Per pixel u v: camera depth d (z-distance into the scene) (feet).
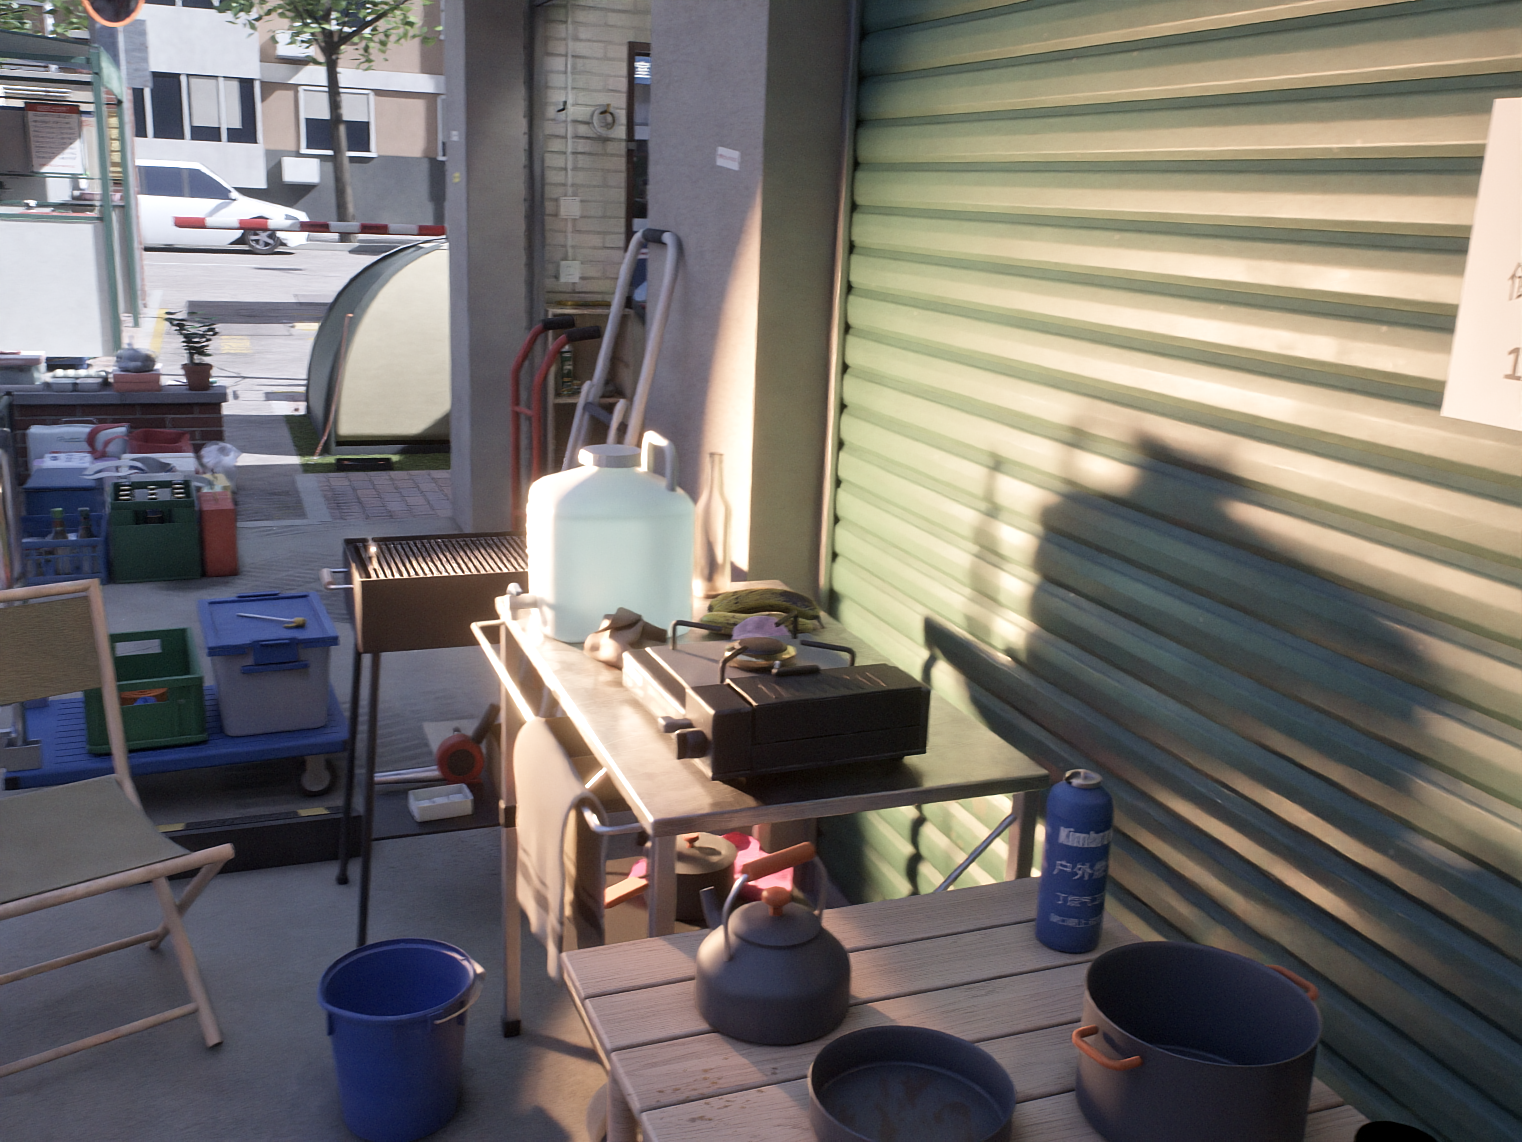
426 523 20.530
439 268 25.860
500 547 9.726
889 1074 4.208
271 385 32.997
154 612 15.928
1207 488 5.886
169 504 16.941
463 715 13.254
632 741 5.793
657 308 10.221
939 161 7.895
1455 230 4.678
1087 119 6.526
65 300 33.004
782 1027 4.317
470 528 19.554
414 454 25.578
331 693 12.152
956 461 7.840
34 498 17.849
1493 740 4.630
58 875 7.522
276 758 11.062
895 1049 4.250
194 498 17.056
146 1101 7.639
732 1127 3.963
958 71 7.627
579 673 6.571
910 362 8.281
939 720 6.171
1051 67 6.776
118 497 17.811
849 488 9.244
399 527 20.230
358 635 8.592
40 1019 8.330
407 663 14.604
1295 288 5.353
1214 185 5.734
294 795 11.415
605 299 20.208
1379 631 5.046
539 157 18.693
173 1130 7.419
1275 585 5.528
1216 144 5.716
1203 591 5.952
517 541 9.717
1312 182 5.236
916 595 8.381
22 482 21.776
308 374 28.797
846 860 9.626
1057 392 6.873
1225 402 5.743
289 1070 7.940
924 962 4.854
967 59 7.539
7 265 32.422
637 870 8.062
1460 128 4.620
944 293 7.868
